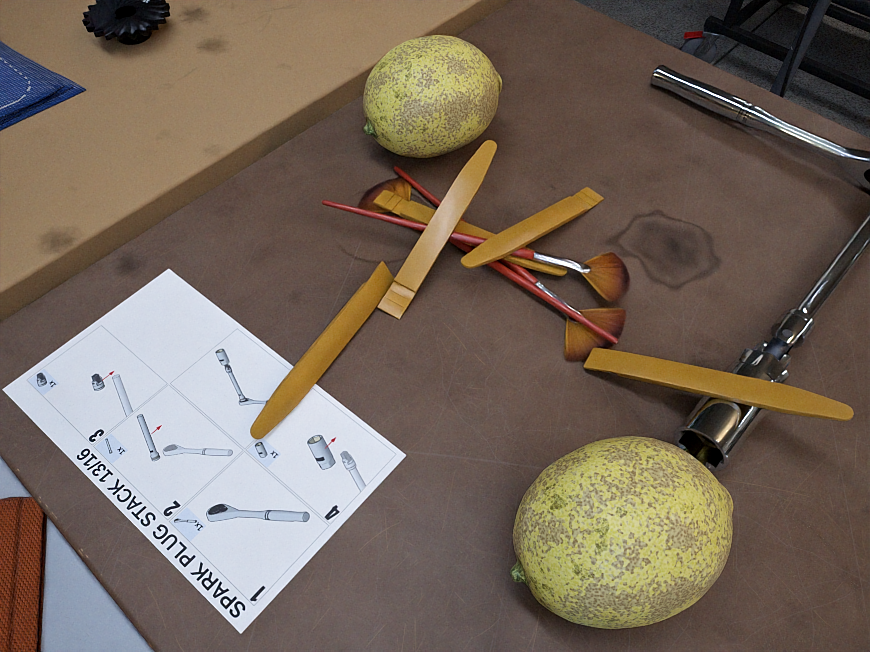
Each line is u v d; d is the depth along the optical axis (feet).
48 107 1.672
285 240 1.436
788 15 7.266
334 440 1.175
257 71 1.765
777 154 1.604
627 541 0.854
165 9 1.806
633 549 0.854
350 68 1.776
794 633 1.008
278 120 1.659
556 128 1.649
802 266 1.410
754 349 1.224
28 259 1.400
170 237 1.438
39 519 1.407
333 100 1.756
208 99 1.699
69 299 1.343
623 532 0.857
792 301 1.358
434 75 1.405
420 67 1.402
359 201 1.503
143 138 1.614
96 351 1.273
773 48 6.102
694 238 1.451
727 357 1.281
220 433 1.180
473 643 0.996
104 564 1.055
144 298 1.344
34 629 1.288
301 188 1.524
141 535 1.081
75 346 1.279
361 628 1.006
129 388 1.229
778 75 5.343
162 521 1.092
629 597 0.862
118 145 1.599
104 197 1.502
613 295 1.315
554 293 1.339
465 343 1.293
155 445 1.166
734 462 1.161
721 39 6.377
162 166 1.560
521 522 0.942
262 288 1.363
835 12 5.623
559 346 1.292
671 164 1.581
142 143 1.604
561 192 1.525
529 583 0.937
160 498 1.113
